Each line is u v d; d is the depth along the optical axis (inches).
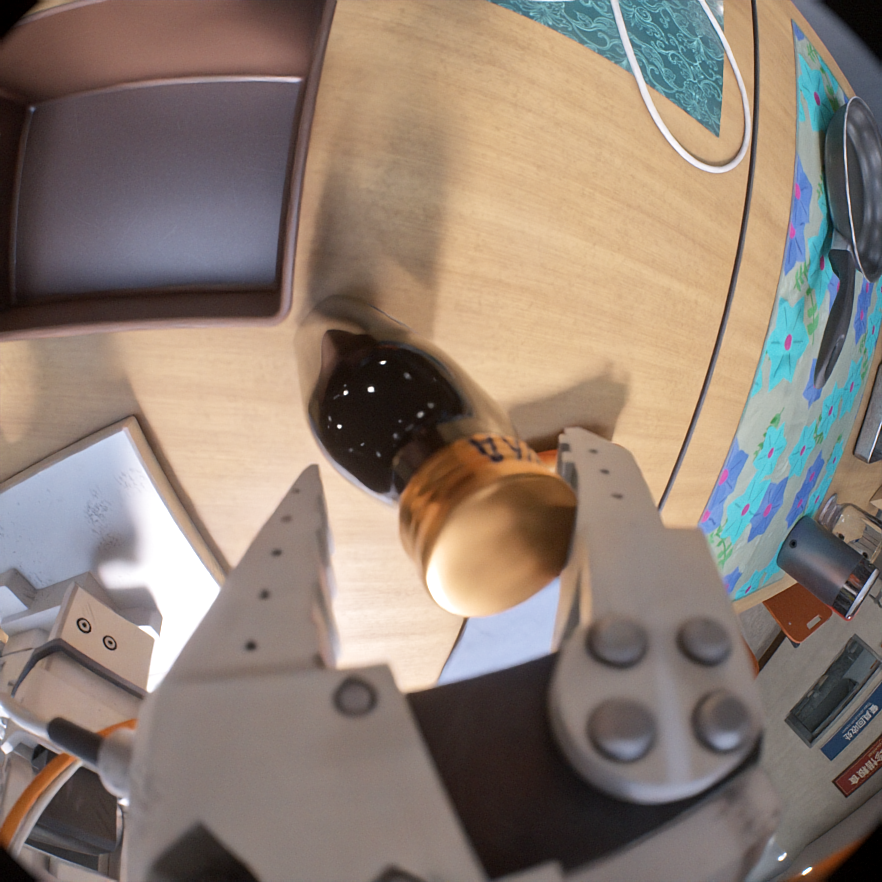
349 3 4.70
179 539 7.13
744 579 18.05
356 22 4.93
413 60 5.55
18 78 2.46
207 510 7.77
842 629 112.66
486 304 7.93
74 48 2.46
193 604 7.76
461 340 8.07
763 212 9.19
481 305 7.91
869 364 16.00
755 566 18.01
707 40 6.37
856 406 16.87
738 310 10.25
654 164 7.67
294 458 7.96
